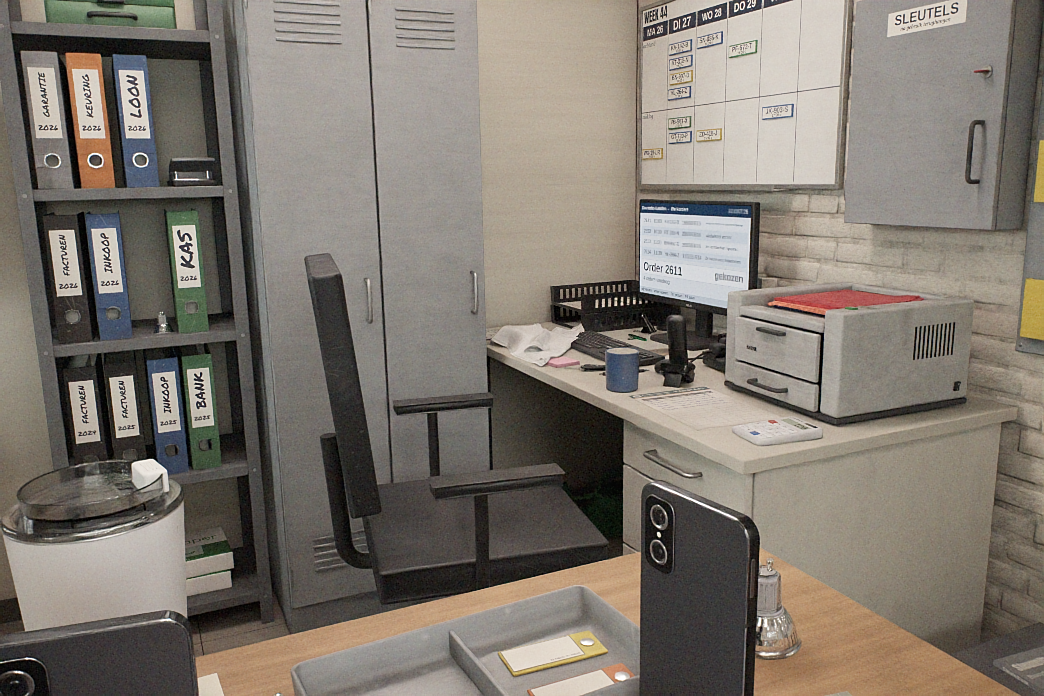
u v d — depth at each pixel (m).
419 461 2.371
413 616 0.582
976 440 1.803
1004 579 1.902
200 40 2.089
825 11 2.186
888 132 1.942
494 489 1.519
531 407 3.079
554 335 2.615
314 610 2.336
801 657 0.524
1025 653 1.651
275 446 2.244
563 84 2.910
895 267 2.088
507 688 0.491
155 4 2.081
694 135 2.734
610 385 2.003
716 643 0.392
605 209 3.067
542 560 1.657
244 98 2.108
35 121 1.990
